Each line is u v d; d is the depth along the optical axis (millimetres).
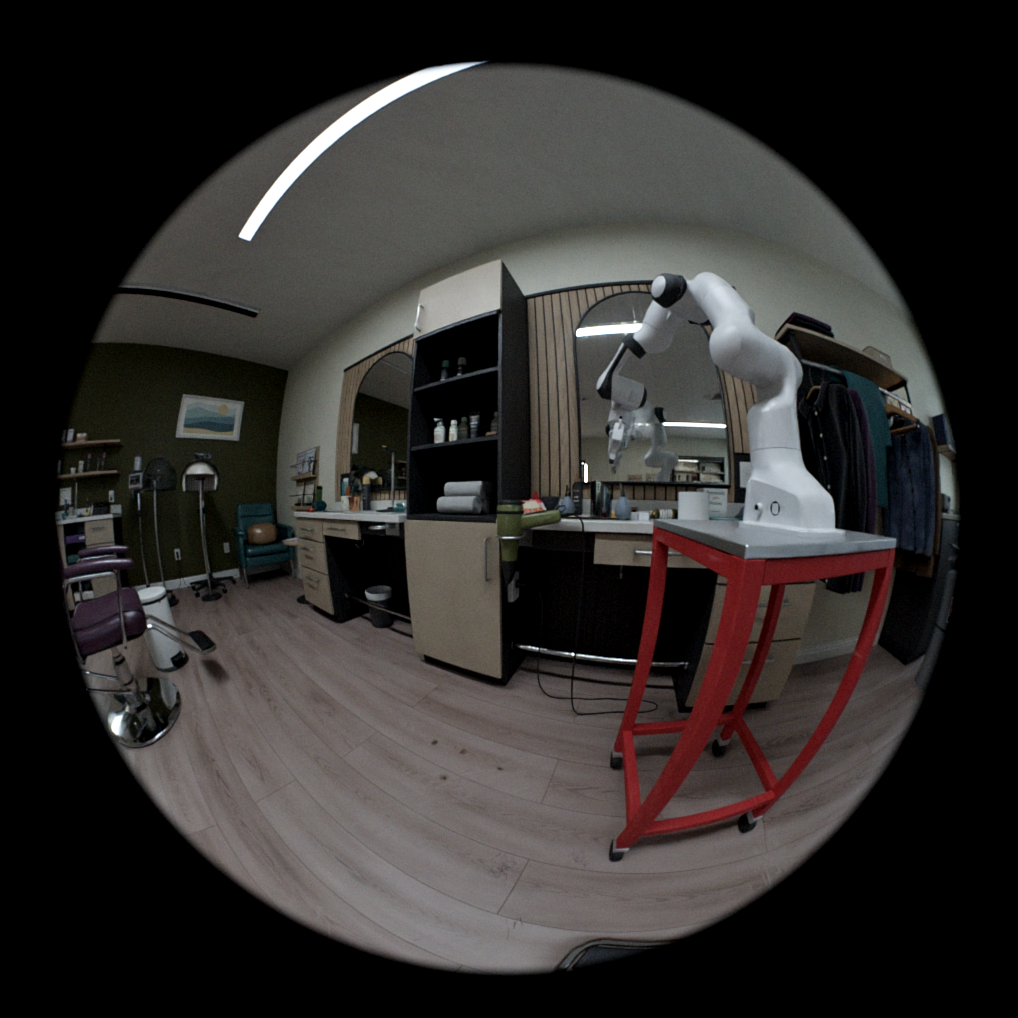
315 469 2170
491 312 958
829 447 495
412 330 1617
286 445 2530
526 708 959
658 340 615
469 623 1095
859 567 146
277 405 2555
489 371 1012
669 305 474
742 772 378
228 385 1817
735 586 222
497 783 578
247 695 672
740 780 351
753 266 653
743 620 210
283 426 2587
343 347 1988
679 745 251
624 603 1176
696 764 505
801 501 234
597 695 1008
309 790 385
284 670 955
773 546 197
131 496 787
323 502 1724
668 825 240
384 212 834
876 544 128
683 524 433
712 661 241
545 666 1278
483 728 839
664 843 257
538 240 1184
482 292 967
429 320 1090
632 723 580
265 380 2298
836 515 485
